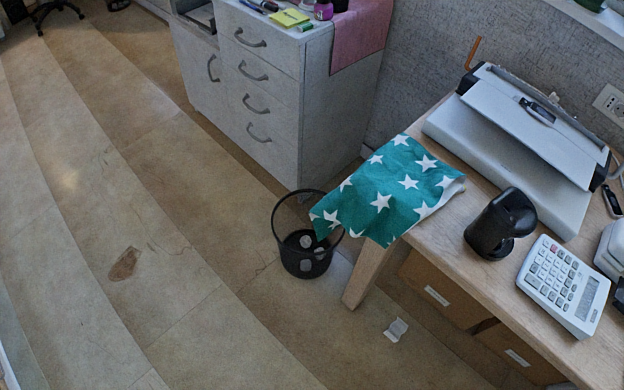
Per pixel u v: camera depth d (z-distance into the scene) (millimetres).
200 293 1215
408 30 1015
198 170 1518
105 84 1844
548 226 565
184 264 1272
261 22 834
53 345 1042
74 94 1795
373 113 1383
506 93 644
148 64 1952
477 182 623
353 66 1053
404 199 561
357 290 1043
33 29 2296
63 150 1553
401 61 1116
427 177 611
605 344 450
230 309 1191
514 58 815
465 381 1075
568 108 775
